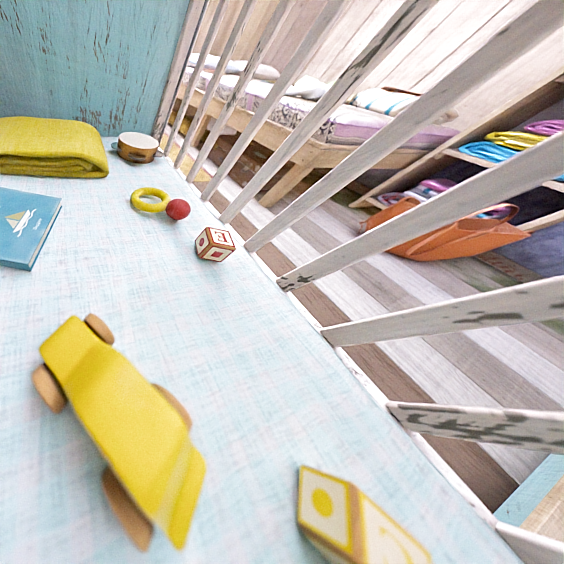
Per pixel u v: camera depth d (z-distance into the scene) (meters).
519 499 0.429
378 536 0.095
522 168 0.131
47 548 0.099
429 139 1.042
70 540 0.101
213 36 0.376
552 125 0.813
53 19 0.378
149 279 0.225
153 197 0.344
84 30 0.399
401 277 0.915
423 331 0.174
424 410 0.177
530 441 0.136
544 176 0.126
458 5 1.119
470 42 1.092
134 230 0.277
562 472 0.457
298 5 1.829
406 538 0.096
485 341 0.726
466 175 1.139
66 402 0.123
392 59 1.349
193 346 0.179
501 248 1.063
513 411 0.142
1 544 0.098
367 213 1.332
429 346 0.679
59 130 0.384
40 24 0.379
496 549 0.122
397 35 0.175
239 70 1.843
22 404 0.135
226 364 0.172
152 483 0.080
